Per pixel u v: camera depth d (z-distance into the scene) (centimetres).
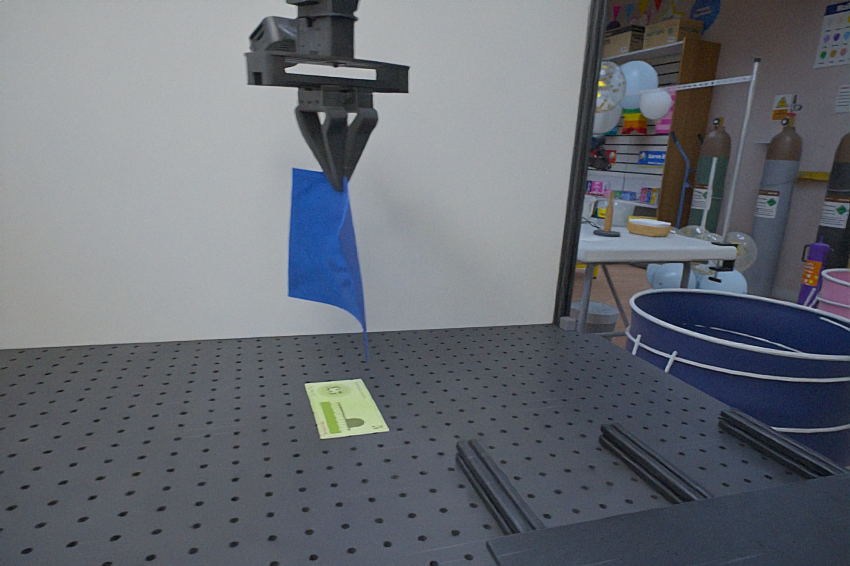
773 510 39.3
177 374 62.2
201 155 67.9
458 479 45.3
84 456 45.3
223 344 72.3
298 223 53.6
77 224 65.5
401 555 36.4
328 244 53.4
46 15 59.8
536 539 34.8
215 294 72.5
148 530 37.2
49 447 46.3
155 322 70.9
